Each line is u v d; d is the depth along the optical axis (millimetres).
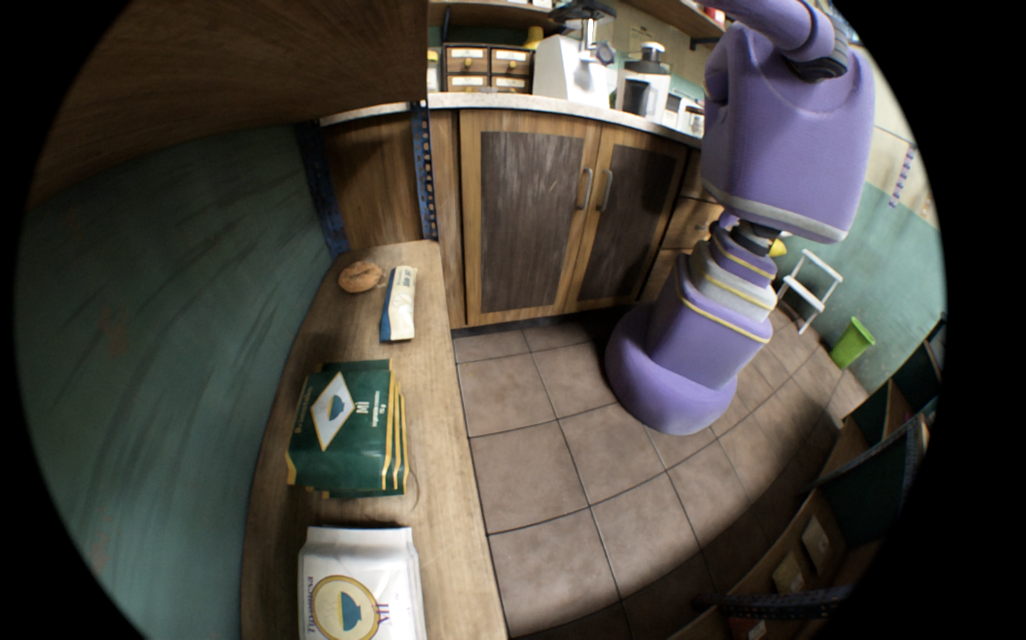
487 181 606
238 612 76
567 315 1087
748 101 209
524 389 866
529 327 1091
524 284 859
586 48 446
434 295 463
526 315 964
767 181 261
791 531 228
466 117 491
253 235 282
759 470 489
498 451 700
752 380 784
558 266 832
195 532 93
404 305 369
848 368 647
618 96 648
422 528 191
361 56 104
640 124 519
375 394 217
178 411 130
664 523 470
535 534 510
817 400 594
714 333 526
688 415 600
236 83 72
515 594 388
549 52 508
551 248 779
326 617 84
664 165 621
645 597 322
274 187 327
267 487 195
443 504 210
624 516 514
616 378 810
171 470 100
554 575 419
